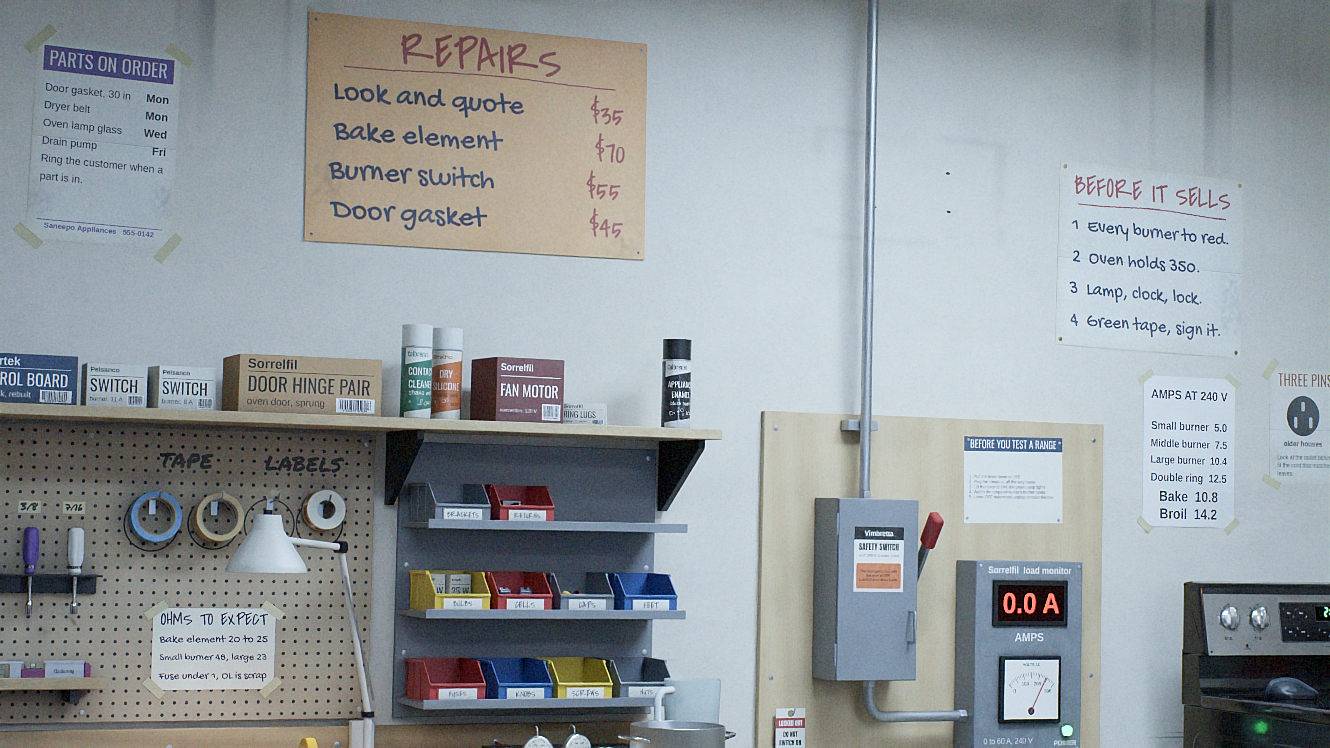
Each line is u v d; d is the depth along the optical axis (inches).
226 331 201.10
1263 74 245.64
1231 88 243.94
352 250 205.82
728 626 218.64
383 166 207.05
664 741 190.14
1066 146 235.60
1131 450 237.17
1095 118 237.12
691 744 190.14
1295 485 245.06
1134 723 235.95
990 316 231.27
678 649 216.54
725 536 218.91
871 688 220.63
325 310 204.63
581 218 214.30
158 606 196.84
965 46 231.42
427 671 205.75
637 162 216.74
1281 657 231.21
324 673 202.28
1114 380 236.71
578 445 213.47
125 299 197.81
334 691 202.56
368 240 206.23
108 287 197.29
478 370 205.09
